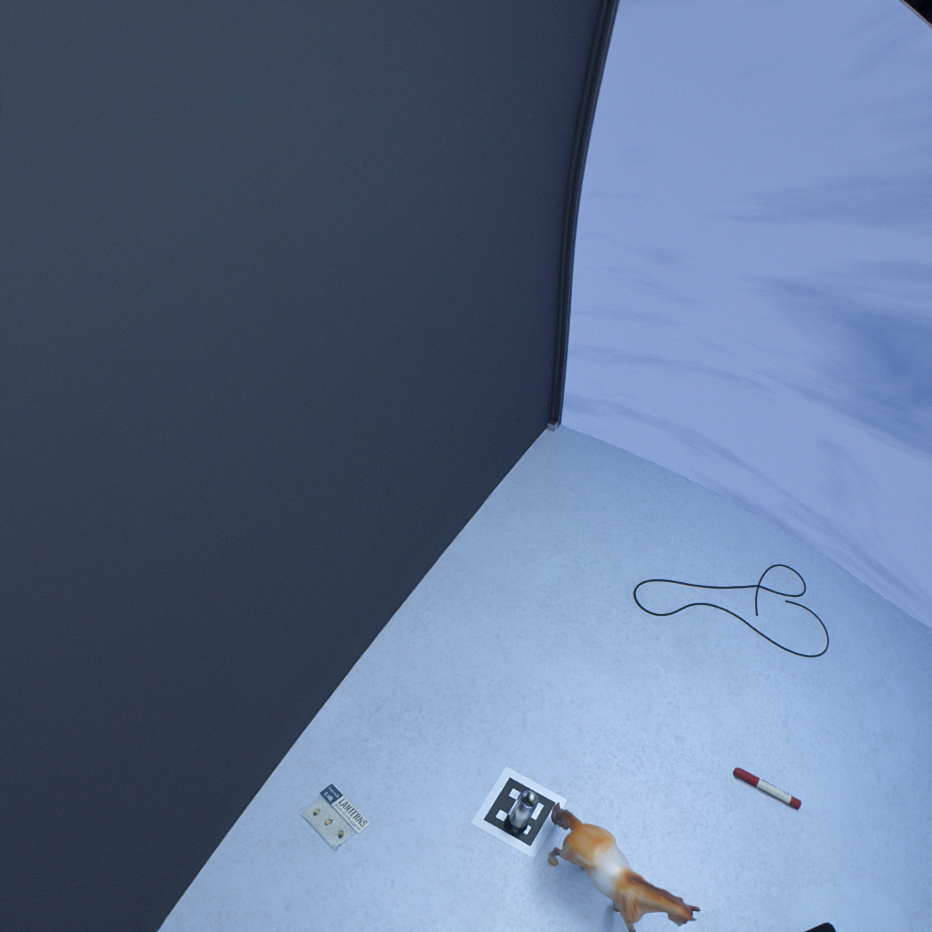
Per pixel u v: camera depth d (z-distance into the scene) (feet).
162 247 1.114
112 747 2.012
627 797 2.909
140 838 2.392
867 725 2.934
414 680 3.256
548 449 3.950
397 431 2.517
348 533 2.629
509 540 3.606
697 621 3.288
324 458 2.206
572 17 1.875
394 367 2.230
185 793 2.531
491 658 3.275
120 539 1.609
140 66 0.902
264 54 1.057
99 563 1.588
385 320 2.000
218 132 1.051
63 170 0.875
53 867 1.996
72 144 0.869
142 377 1.342
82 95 0.855
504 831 2.895
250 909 2.840
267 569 2.279
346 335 1.887
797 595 3.316
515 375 3.185
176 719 2.252
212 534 1.928
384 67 1.303
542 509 3.701
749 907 2.628
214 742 2.543
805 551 3.485
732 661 3.167
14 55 0.783
